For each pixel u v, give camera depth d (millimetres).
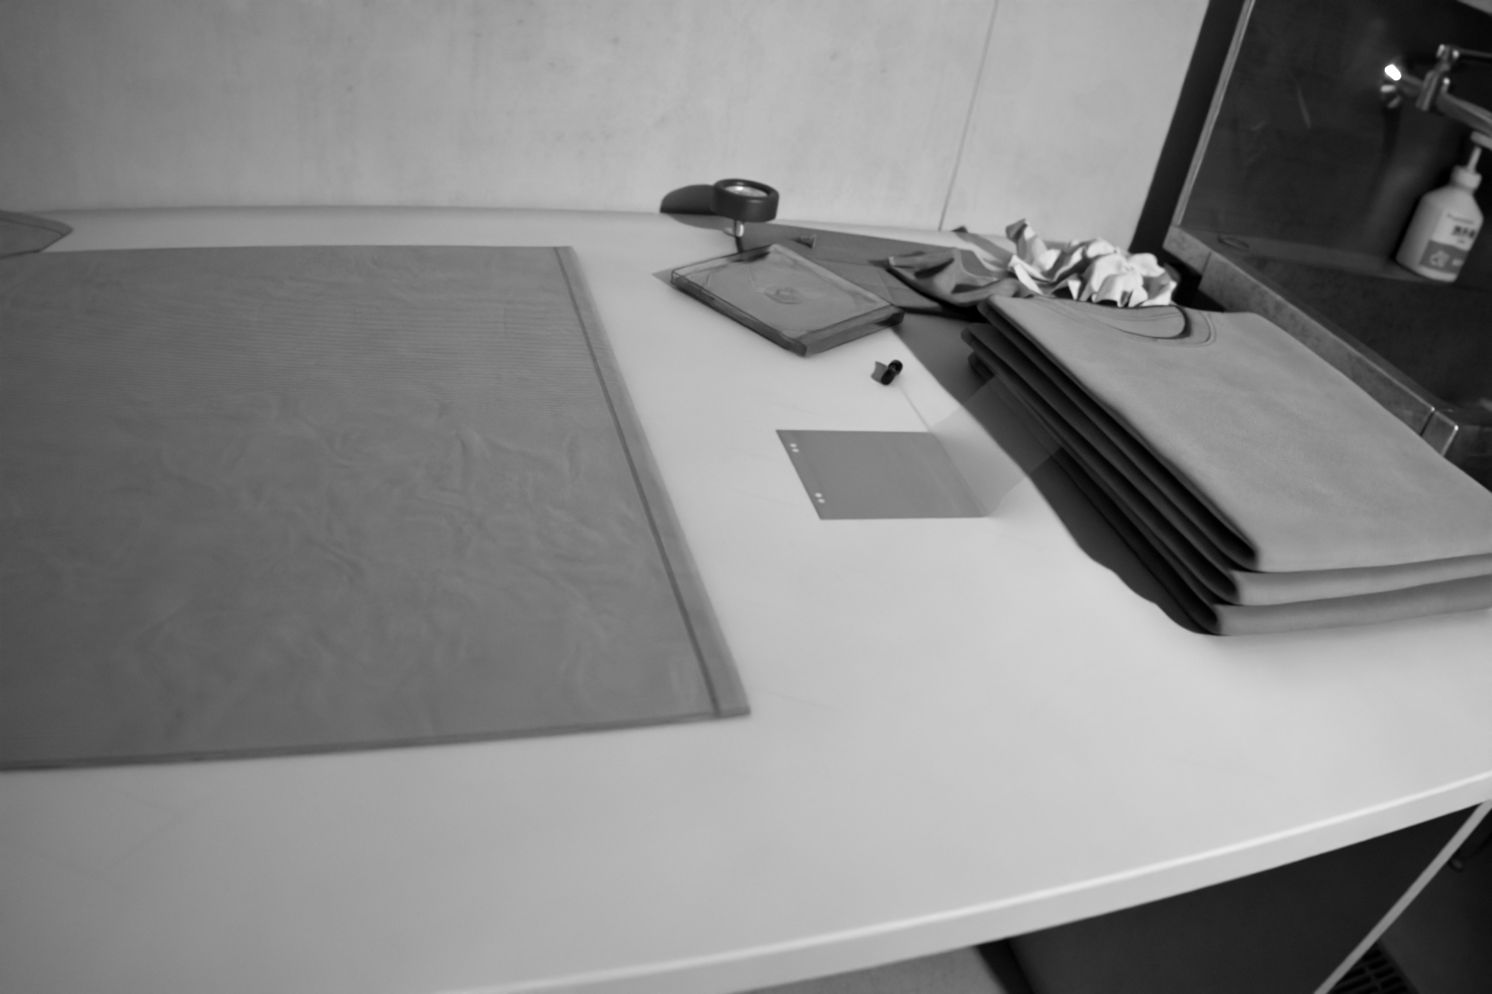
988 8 926
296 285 716
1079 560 596
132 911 323
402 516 521
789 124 947
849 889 388
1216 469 589
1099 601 566
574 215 920
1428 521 582
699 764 427
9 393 552
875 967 1247
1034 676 506
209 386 591
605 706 440
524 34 831
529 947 346
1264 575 536
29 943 304
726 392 690
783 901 379
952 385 756
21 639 405
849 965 386
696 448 627
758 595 523
